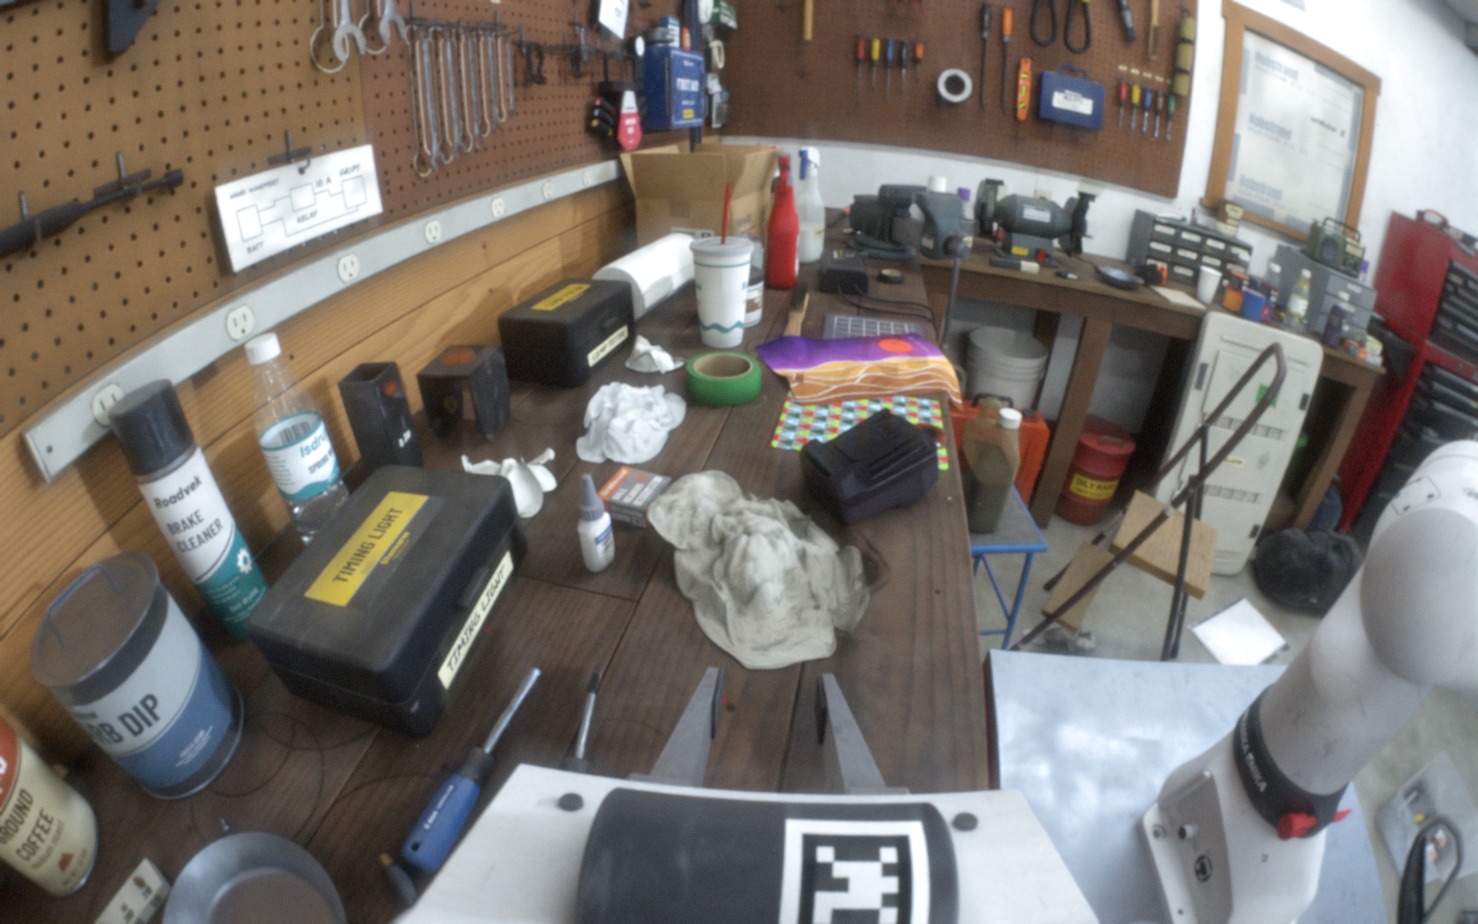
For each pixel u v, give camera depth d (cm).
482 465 61.5
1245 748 30.5
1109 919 31.5
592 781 14.0
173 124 31.5
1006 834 11.6
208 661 33.0
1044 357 189.9
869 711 40.1
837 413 75.9
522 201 88.7
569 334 77.5
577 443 69.1
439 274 76.6
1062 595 141.0
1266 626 151.7
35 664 19.9
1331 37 107.6
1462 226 112.8
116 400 31.3
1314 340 138.1
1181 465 163.4
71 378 27.9
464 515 44.9
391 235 62.1
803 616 47.9
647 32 118.8
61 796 20.0
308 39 42.7
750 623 46.9
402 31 52.5
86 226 26.2
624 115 113.5
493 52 74.1
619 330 90.5
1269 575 160.8
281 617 34.5
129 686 23.9
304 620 34.5
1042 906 9.0
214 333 40.8
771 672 43.3
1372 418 156.7
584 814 12.5
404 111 61.5
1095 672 52.4
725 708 40.6
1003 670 53.8
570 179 102.2
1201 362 147.4
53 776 20.4
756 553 48.6
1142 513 129.3
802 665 48.3
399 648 33.7
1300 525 170.1
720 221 119.0
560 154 101.5
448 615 39.7
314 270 51.7
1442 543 13.6
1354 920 21.8
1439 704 101.4
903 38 169.0
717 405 77.6
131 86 25.6
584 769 34.2
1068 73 159.4
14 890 13.4
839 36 173.9
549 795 13.1
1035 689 51.5
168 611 29.1
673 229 123.4
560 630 46.3
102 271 29.0
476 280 85.5
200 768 29.0
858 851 9.3
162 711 26.3
